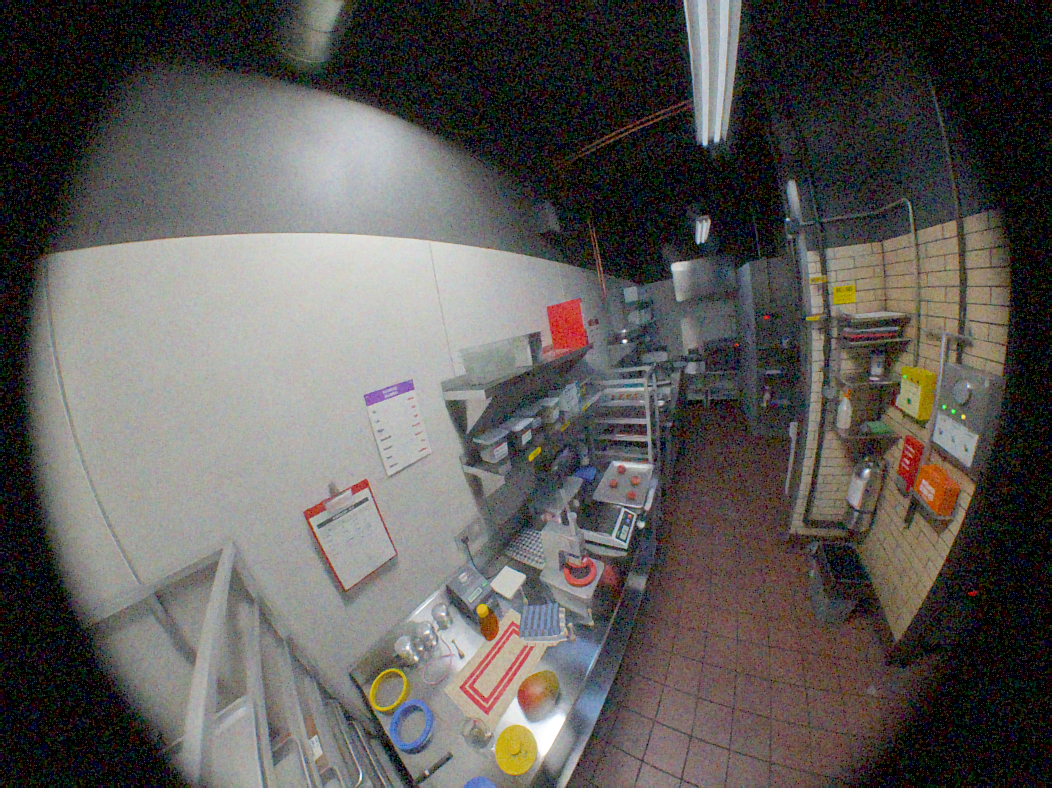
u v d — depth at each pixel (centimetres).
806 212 97.8
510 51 125.4
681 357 469.8
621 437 185.4
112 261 23.0
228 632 36.9
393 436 87.9
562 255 205.1
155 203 29.1
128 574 21.7
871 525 86.7
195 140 33.5
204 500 40.1
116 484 23.6
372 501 77.2
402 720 51.0
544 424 140.0
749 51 83.0
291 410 61.5
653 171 313.3
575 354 150.0
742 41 83.6
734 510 198.1
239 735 16.2
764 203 323.0
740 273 311.9
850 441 104.7
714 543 175.0
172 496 33.9
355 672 60.4
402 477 89.9
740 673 85.0
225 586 30.3
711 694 82.1
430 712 53.0
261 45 39.3
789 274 228.6
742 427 327.4
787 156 94.5
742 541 164.7
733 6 34.4
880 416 89.2
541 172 187.1
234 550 41.9
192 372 40.4
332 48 50.2
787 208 106.2
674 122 211.7
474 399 94.5
